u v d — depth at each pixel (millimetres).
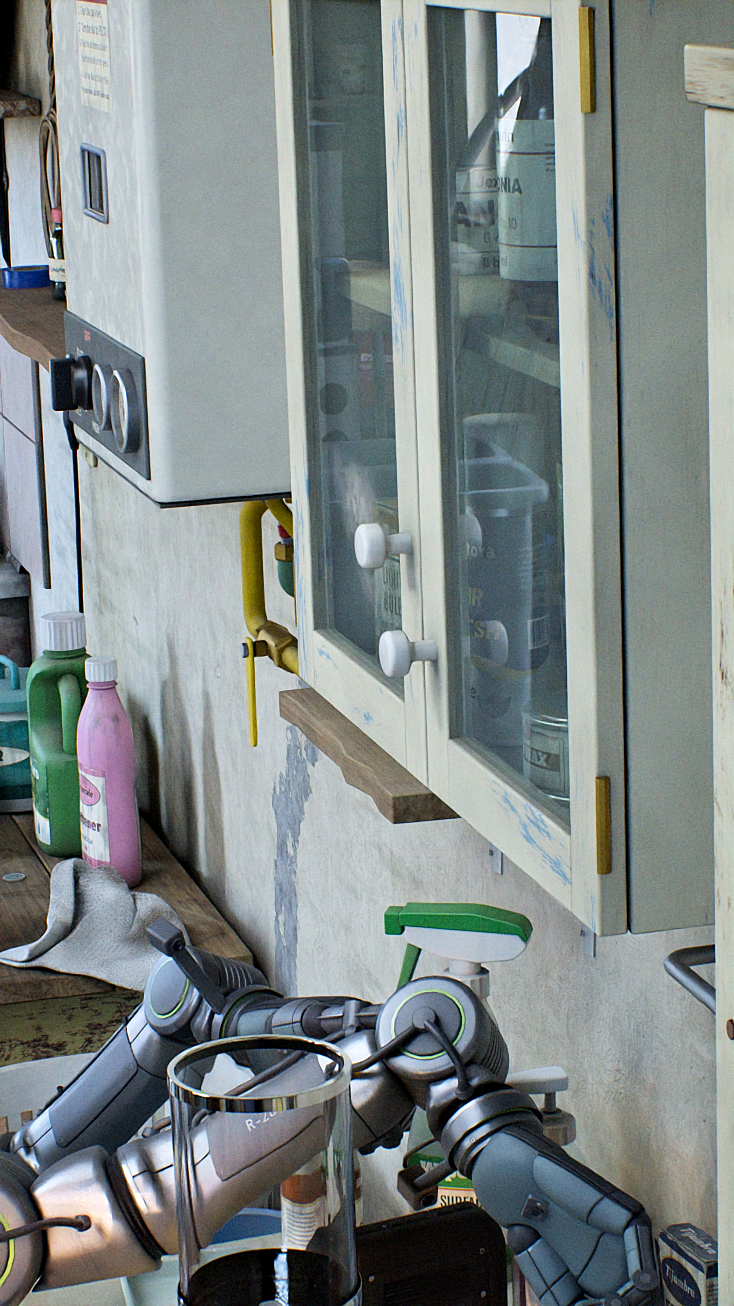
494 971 2706
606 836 1670
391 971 3022
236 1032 2489
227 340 2631
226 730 3595
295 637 3031
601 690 1657
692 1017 2261
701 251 1622
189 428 2638
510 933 2291
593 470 1631
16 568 4773
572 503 1660
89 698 3696
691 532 1652
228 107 2591
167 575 3819
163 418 2632
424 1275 2167
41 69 4290
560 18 1606
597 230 1606
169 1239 2103
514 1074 2199
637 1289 1975
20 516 4718
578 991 2498
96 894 3545
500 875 2664
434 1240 2166
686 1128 2294
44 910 3650
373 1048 2110
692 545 1654
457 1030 2088
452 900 2805
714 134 1101
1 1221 2085
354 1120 2099
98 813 3697
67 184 2884
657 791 1677
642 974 2353
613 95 1597
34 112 4313
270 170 2611
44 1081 3366
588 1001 2477
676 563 1653
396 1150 3066
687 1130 2292
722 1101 1182
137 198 2603
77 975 3436
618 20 1586
